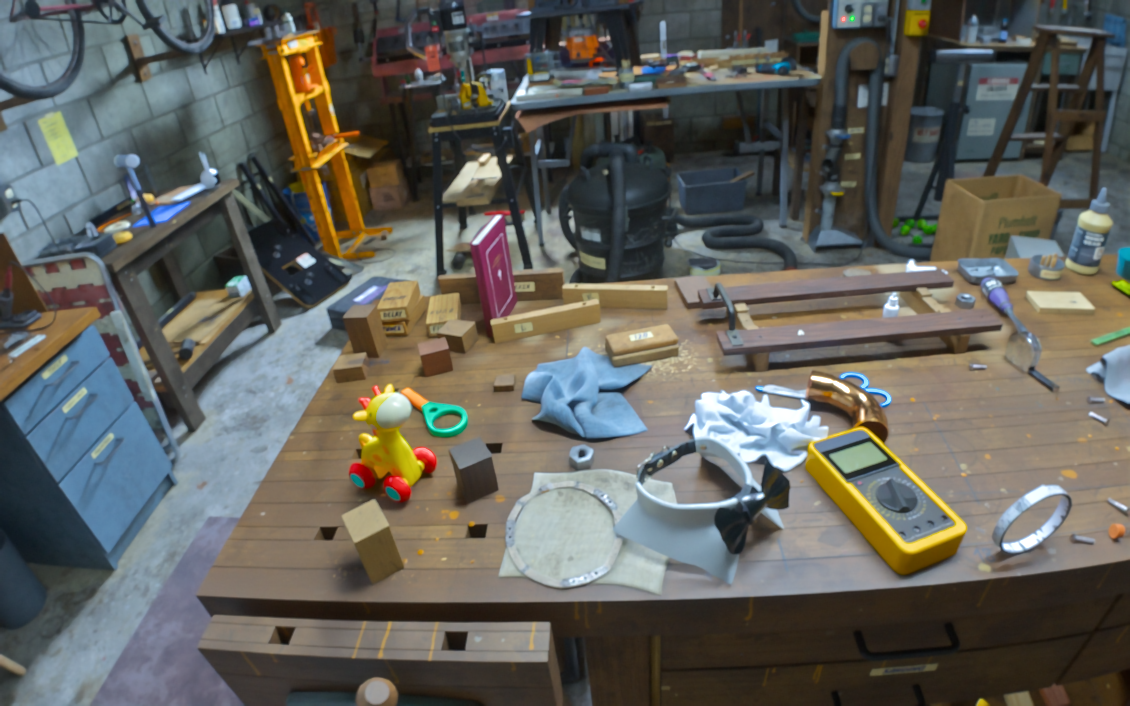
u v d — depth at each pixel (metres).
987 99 3.999
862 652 0.718
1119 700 0.968
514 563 0.692
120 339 2.040
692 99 4.833
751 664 0.794
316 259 3.521
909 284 1.029
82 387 1.764
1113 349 0.885
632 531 0.687
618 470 0.802
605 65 3.417
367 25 4.656
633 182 2.691
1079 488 0.671
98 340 1.840
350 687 0.647
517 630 0.621
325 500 0.812
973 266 1.148
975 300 1.031
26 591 1.674
